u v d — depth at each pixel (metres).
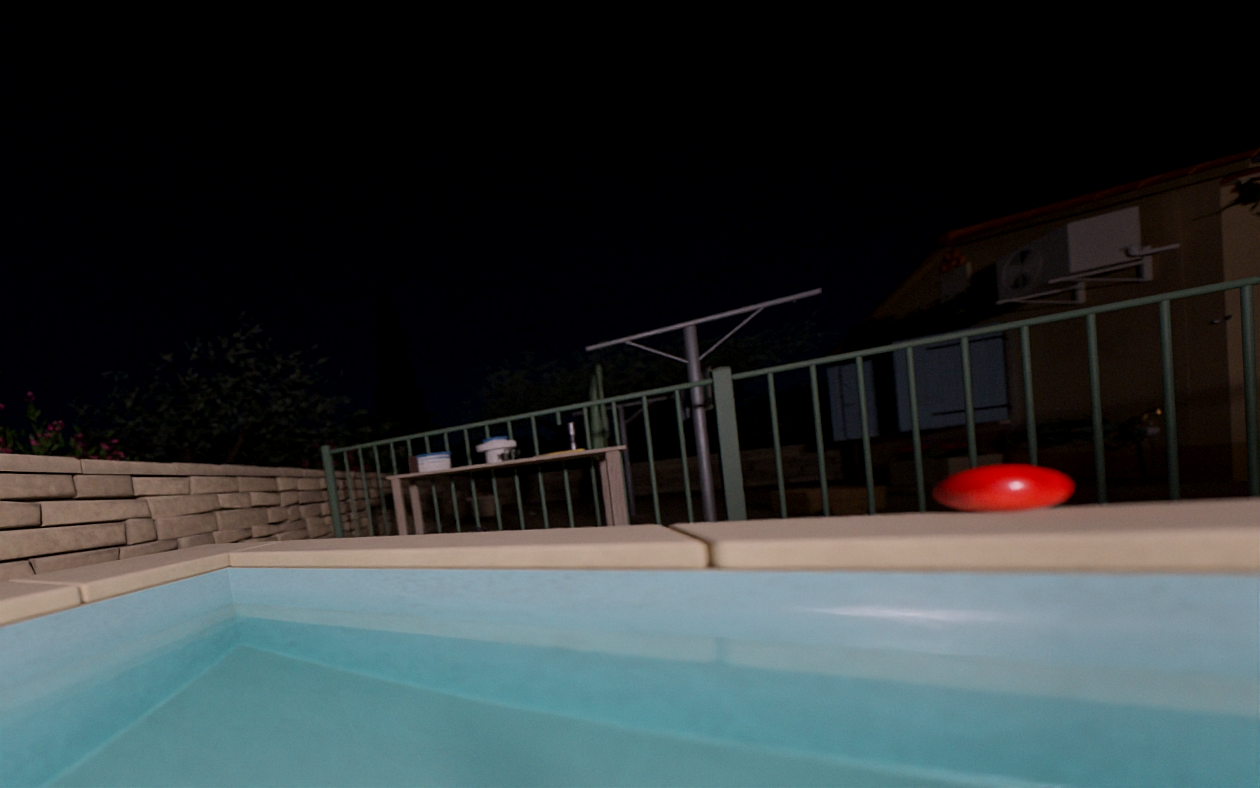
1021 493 0.415
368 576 0.667
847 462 7.620
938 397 4.564
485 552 0.560
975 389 4.436
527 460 1.889
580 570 0.501
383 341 13.440
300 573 0.745
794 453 7.973
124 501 1.598
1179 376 3.172
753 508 4.312
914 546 0.359
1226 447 2.993
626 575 0.476
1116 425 3.540
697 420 2.264
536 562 0.527
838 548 0.383
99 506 1.505
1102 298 3.545
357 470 7.942
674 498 6.997
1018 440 4.321
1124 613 0.308
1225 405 2.975
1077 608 0.319
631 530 0.580
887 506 3.464
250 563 0.813
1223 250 2.899
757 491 6.714
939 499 0.461
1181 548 0.293
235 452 7.247
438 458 2.229
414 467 2.251
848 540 0.381
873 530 0.409
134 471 1.635
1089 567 0.314
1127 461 3.519
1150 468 3.388
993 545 0.336
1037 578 0.327
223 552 0.872
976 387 4.431
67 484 1.422
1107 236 3.285
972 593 0.345
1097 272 3.364
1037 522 0.371
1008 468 0.426
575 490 10.054
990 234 4.263
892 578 0.368
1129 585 0.306
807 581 0.397
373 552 0.657
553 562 0.516
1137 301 1.245
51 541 1.359
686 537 0.480
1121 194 3.299
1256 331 2.873
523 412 9.031
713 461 8.621
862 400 1.565
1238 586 0.284
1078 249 3.358
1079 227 3.344
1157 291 3.228
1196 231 3.004
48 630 0.548
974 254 4.515
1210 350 3.010
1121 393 3.503
